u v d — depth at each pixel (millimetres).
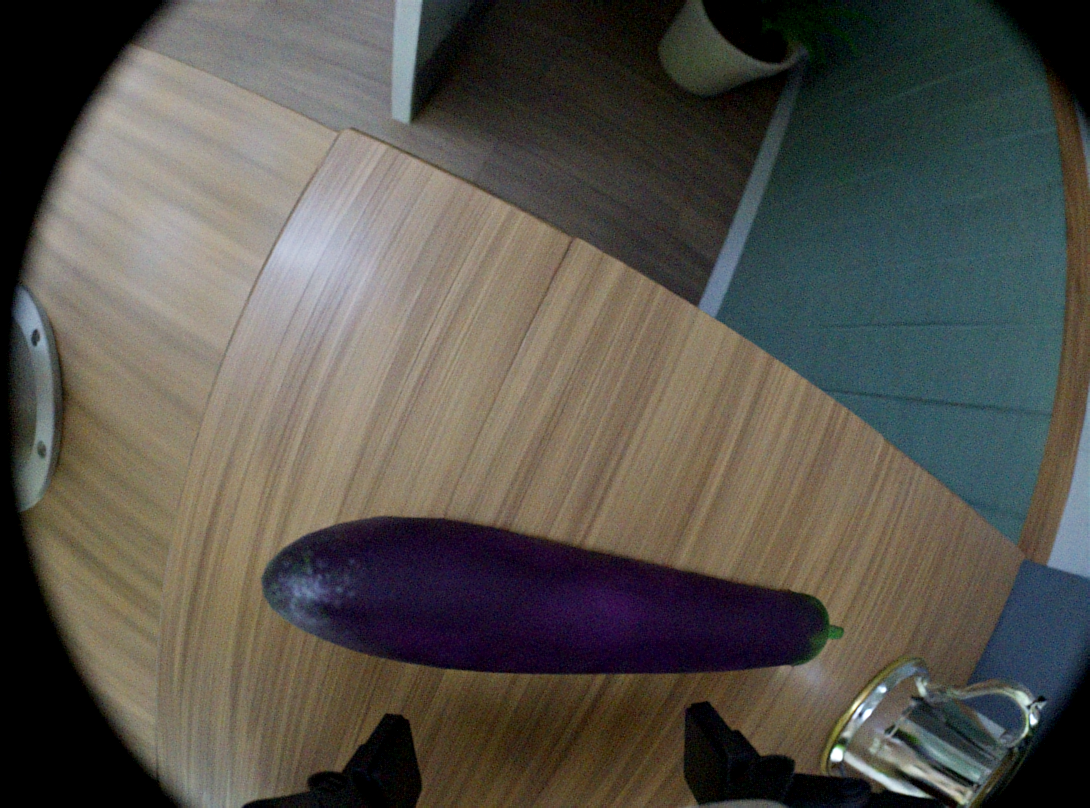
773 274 999
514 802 187
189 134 167
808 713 243
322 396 155
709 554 206
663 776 213
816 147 1017
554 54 1071
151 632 173
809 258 905
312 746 156
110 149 149
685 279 1220
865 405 654
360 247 155
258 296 145
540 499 181
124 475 169
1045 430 378
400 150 157
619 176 1148
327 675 159
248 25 807
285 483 152
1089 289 350
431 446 168
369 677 164
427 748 173
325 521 157
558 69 1078
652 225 1183
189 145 168
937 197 633
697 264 1228
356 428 159
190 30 744
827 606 235
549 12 1054
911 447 553
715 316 1145
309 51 879
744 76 1031
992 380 468
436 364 166
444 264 165
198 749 137
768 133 1266
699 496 202
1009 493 398
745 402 206
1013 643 302
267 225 188
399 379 163
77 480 157
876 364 662
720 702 218
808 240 929
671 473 197
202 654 141
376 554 123
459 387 169
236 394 144
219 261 181
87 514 160
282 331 149
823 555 230
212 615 143
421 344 164
